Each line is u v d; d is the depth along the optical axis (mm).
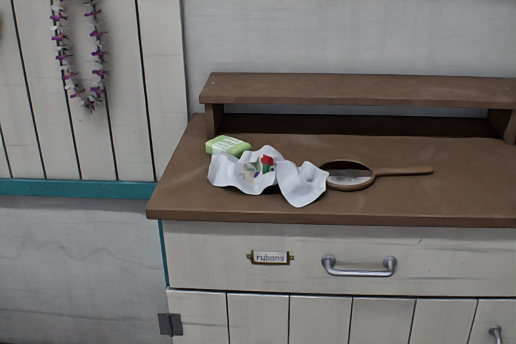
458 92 1145
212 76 1271
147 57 1284
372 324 1038
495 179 1008
